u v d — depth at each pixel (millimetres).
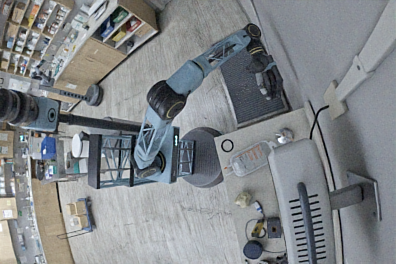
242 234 767
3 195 3061
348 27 162
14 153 3739
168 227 2087
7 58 2012
